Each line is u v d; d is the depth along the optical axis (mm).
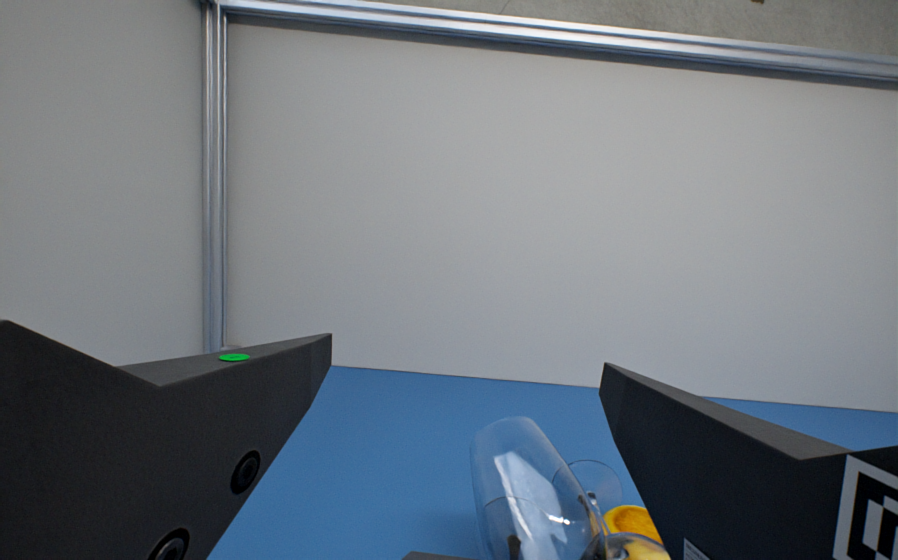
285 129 693
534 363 764
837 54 653
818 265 738
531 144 700
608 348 760
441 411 615
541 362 764
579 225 723
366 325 750
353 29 669
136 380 52
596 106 691
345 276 735
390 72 680
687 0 788
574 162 706
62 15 417
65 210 439
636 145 702
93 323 487
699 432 69
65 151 433
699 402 76
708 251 732
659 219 723
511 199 715
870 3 795
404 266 733
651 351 762
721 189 715
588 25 643
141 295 562
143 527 56
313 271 733
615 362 765
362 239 724
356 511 389
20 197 391
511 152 702
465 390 703
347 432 530
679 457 74
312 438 509
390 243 726
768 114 695
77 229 455
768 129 699
